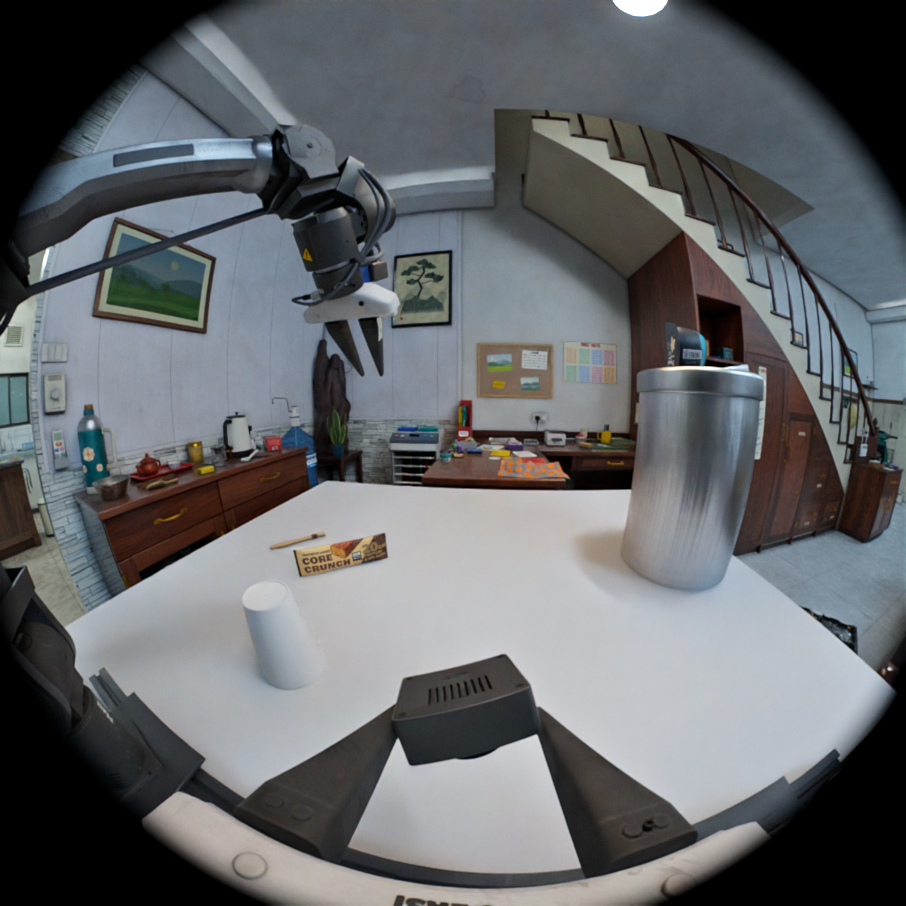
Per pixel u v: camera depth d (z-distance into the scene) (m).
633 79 0.607
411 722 0.067
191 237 0.132
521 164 1.903
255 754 0.124
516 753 0.168
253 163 0.120
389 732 0.065
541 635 0.336
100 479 0.476
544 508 0.819
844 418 1.721
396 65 0.688
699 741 0.123
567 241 2.006
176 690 0.149
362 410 2.422
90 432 0.466
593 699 0.219
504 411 2.301
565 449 1.766
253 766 0.110
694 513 0.362
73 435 0.440
